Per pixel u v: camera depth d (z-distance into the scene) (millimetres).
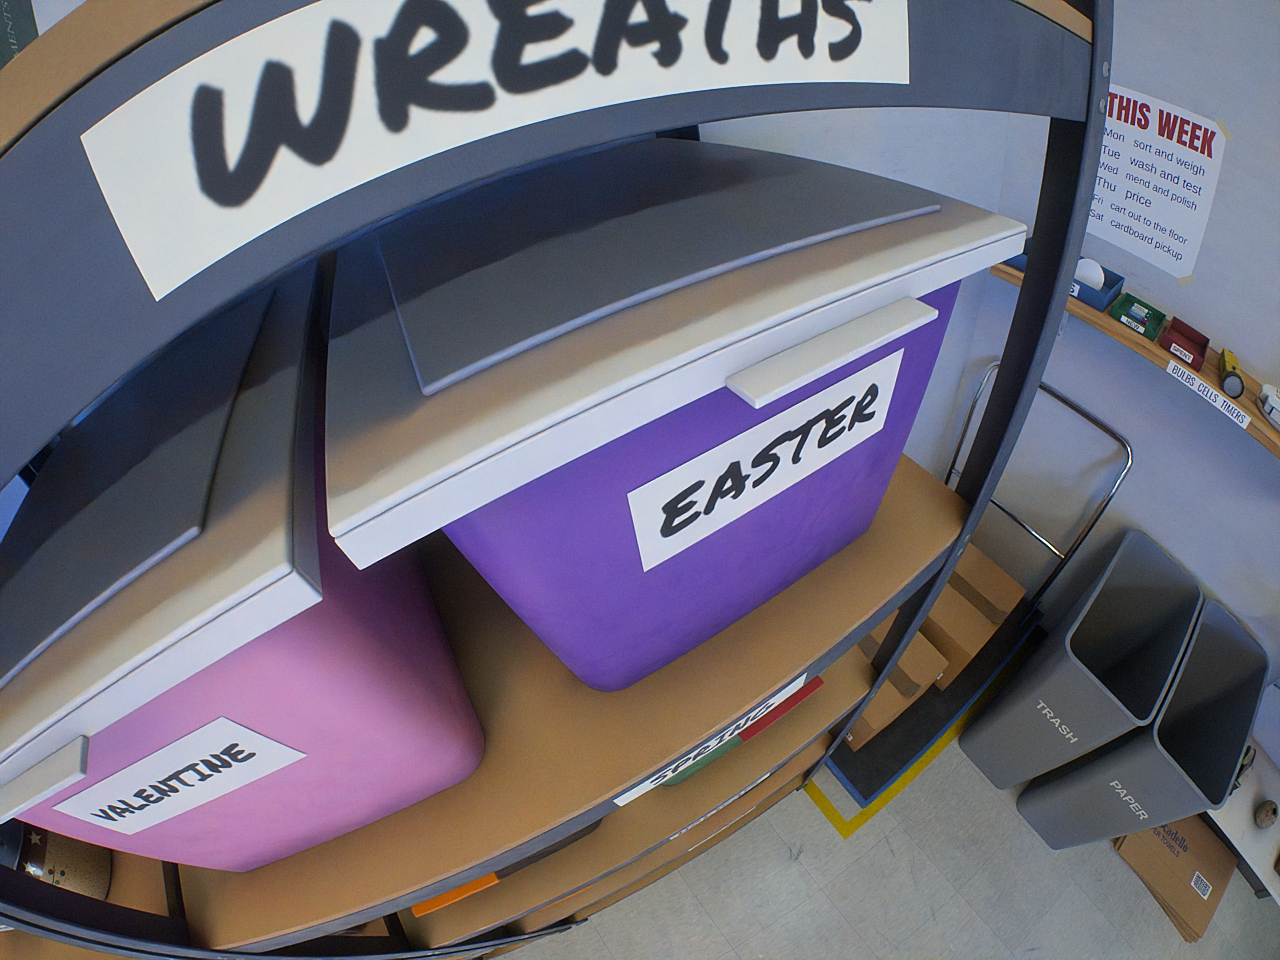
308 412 190
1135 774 627
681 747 309
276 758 180
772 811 1281
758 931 1032
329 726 188
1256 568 582
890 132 658
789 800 1295
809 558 359
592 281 185
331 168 55
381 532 127
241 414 180
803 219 208
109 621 106
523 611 232
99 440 217
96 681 89
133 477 162
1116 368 845
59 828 110
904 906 984
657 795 614
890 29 81
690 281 177
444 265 238
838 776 1154
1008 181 876
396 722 219
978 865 999
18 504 289
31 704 82
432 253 262
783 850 1191
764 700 336
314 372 226
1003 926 837
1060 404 1045
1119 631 1022
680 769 339
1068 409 1027
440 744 260
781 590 371
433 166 64
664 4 62
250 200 51
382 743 219
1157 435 795
